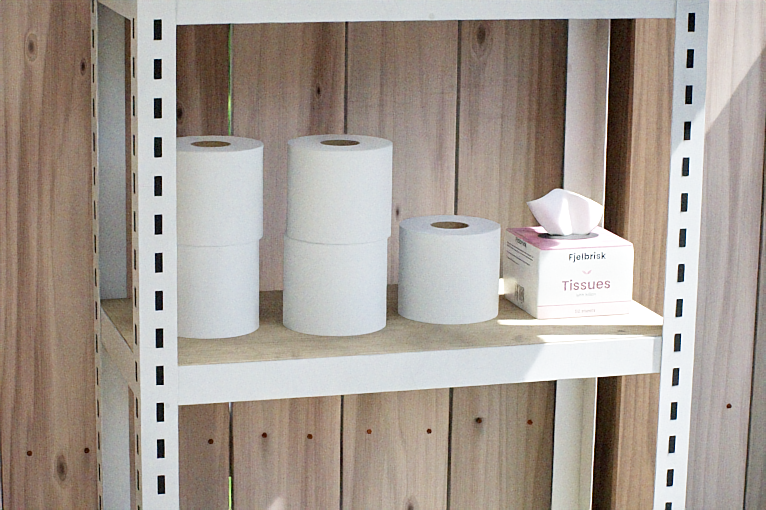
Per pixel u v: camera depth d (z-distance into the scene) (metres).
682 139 2.135
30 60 2.282
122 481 2.360
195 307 2.133
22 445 2.374
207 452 2.438
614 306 2.259
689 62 2.119
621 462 2.486
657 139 2.407
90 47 2.297
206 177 2.104
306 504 2.488
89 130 2.317
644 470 2.497
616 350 2.169
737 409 2.627
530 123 2.463
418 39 2.401
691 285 2.175
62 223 2.332
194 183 2.107
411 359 2.106
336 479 2.492
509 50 2.435
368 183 2.132
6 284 2.328
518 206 2.481
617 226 2.443
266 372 2.066
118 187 2.286
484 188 2.464
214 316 2.135
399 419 2.497
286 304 2.185
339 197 2.126
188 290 2.131
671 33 2.384
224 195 2.110
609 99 2.447
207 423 2.431
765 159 2.564
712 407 2.616
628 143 2.401
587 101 2.419
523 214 2.485
